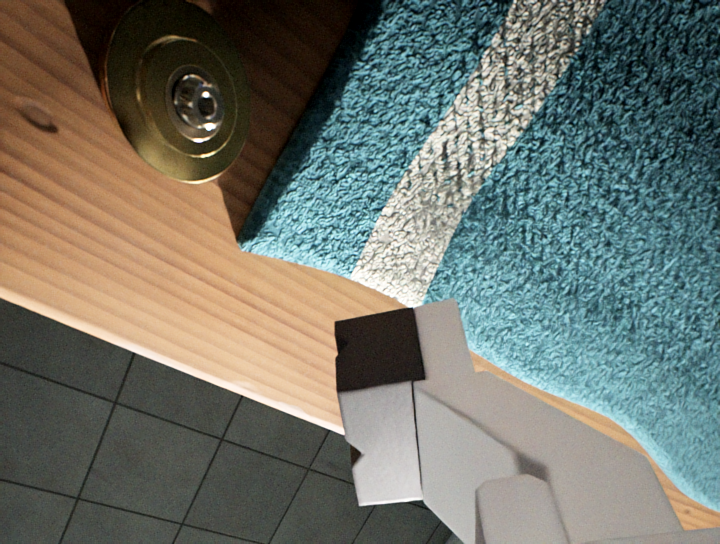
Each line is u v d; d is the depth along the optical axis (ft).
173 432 3.962
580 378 0.979
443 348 0.228
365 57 0.651
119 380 3.676
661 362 1.027
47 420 3.660
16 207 0.634
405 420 0.232
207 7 0.608
